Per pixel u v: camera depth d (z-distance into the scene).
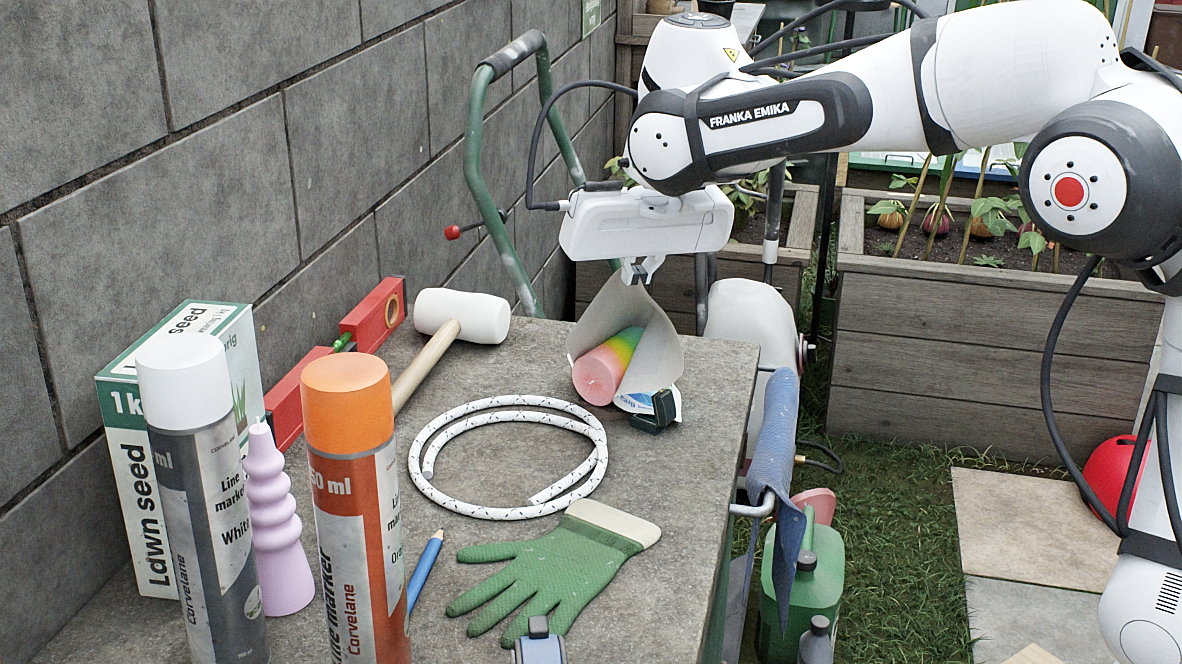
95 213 0.952
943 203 2.618
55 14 0.877
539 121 1.146
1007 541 2.356
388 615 0.841
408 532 1.098
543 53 1.861
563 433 1.275
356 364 0.781
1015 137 0.850
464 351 1.458
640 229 1.207
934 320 2.533
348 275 1.484
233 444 0.828
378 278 1.588
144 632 0.961
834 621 1.952
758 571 2.231
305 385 0.757
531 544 1.070
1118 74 0.797
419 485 1.158
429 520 1.117
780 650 1.974
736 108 0.943
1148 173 0.709
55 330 0.919
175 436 0.794
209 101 1.106
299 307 1.353
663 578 1.040
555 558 1.051
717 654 1.577
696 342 1.494
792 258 2.547
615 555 1.057
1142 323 2.428
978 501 2.490
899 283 2.514
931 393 2.613
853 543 2.344
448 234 1.642
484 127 1.987
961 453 2.635
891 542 2.343
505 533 1.100
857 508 2.422
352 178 1.462
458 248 1.924
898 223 2.884
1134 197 0.713
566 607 0.988
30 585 0.924
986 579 2.240
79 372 0.955
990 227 2.450
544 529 1.107
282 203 1.280
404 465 1.208
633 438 1.267
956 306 2.507
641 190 1.223
